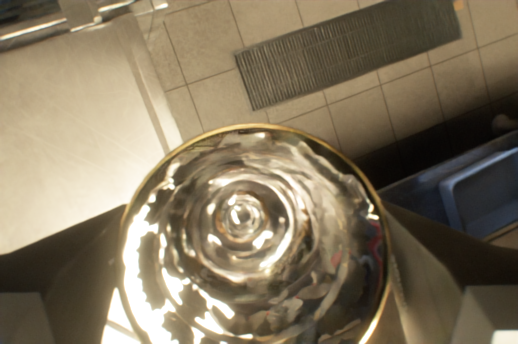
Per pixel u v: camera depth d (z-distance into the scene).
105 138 0.407
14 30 0.394
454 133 1.555
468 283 0.087
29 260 0.097
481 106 1.573
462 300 0.084
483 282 0.087
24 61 0.382
